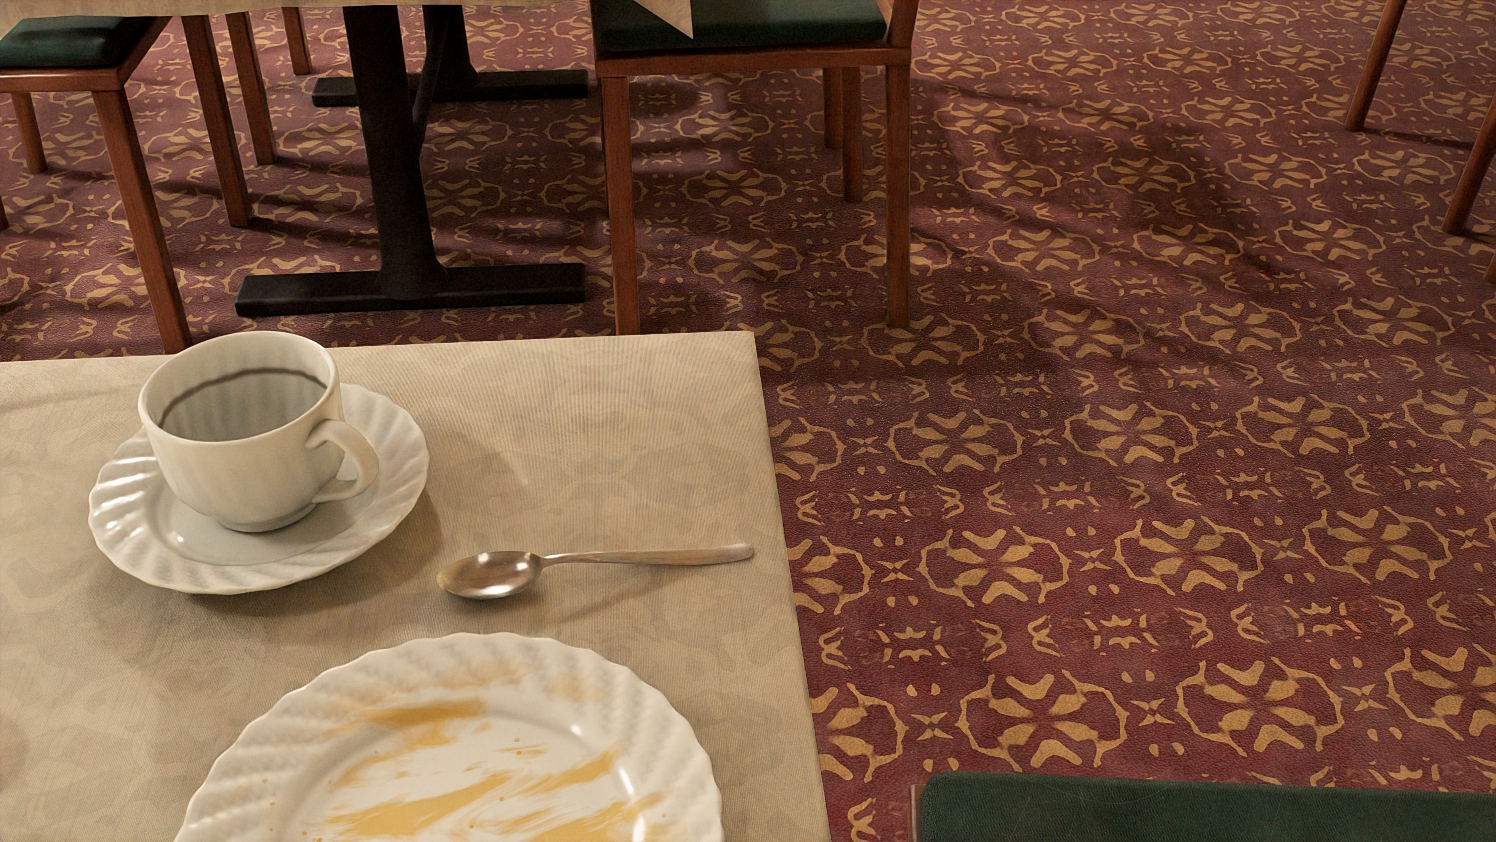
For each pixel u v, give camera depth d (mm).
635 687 550
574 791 525
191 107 2710
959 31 3023
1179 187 2485
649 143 2600
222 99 2225
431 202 2422
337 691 549
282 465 602
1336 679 1584
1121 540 1763
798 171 2519
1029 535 1770
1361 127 2664
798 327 2130
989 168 2534
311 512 648
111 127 1830
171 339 2029
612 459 690
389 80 1942
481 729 547
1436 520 1796
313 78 2815
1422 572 1721
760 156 2563
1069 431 1936
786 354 2074
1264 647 1622
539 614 607
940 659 1605
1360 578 1712
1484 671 1594
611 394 731
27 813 523
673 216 2389
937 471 1867
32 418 711
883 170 2525
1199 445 1914
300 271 2245
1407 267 2282
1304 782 1471
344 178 2488
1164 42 2989
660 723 537
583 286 2164
